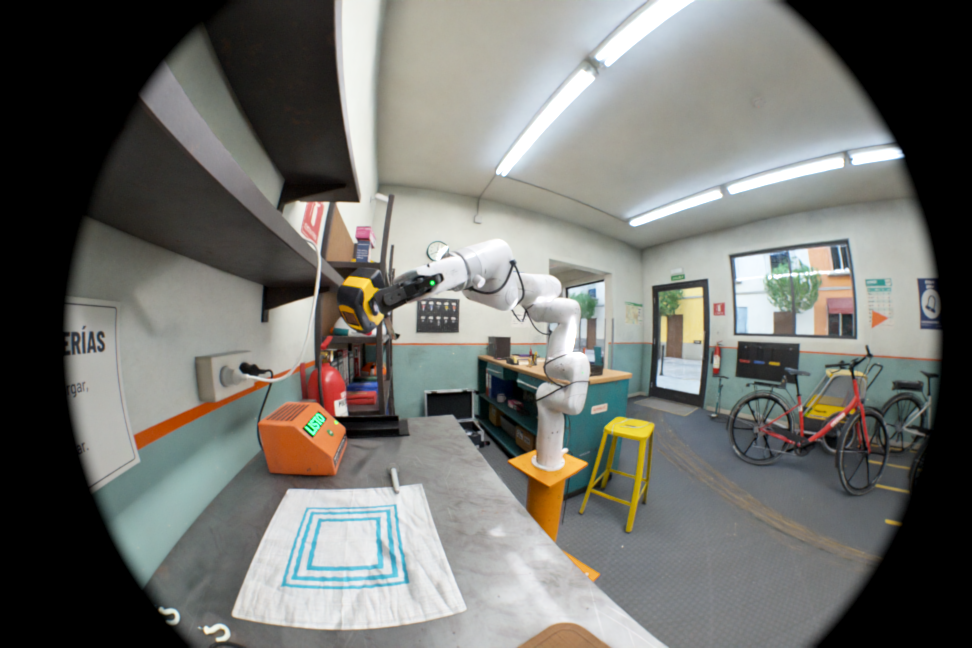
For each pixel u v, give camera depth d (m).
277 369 0.556
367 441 0.576
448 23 0.628
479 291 0.471
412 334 2.637
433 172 2.264
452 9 0.534
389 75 0.953
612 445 1.518
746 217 2.175
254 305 0.423
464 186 2.597
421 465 0.494
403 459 0.511
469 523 0.321
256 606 0.074
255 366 0.346
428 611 0.155
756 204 1.810
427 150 1.880
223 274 0.286
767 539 0.595
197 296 0.215
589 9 0.491
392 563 0.217
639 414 3.252
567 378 0.762
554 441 0.783
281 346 0.589
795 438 1.032
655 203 2.563
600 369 1.638
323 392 0.736
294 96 0.204
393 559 0.224
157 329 0.125
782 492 0.874
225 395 0.264
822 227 1.220
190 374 0.199
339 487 0.357
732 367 2.720
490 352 2.850
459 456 0.553
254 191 0.139
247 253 0.233
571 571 0.220
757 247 2.226
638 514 1.225
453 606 0.167
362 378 1.528
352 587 0.161
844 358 1.106
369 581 0.178
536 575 0.218
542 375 1.652
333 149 0.388
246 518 0.189
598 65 0.890
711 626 0.316
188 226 0.110
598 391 1.528
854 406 0.590
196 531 0.104
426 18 0.570
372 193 2.039
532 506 0.789
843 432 0.600
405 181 2.380
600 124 1.462
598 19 0.545
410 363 2.636
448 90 1.183
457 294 2.839
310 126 0.294
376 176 2.053
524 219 3.184
